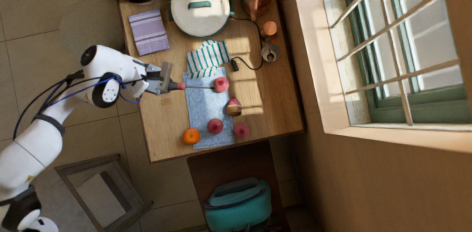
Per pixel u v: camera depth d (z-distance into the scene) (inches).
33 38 90.66
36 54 90.53
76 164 67.06
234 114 59.00
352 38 48.92
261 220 56.69
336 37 48.73
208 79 60.46
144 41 60.16
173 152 60.25
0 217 38.42
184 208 89.25
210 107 60.31
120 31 85.58
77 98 45.57
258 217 56.10
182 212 89.22
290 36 59.57
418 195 23.40
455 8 15.73
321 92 48.66
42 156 38.89
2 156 37.61
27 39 90.66
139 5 61.05
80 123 89.96
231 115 59.27
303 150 72.33
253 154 72.38
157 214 89.21
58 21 90.79
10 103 90.15
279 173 89.48
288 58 60.73
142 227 89.12
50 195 59.38
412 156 23.08
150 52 60.13
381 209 31.44
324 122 48.53
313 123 55.22
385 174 28.65
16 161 37.50
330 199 54.30
